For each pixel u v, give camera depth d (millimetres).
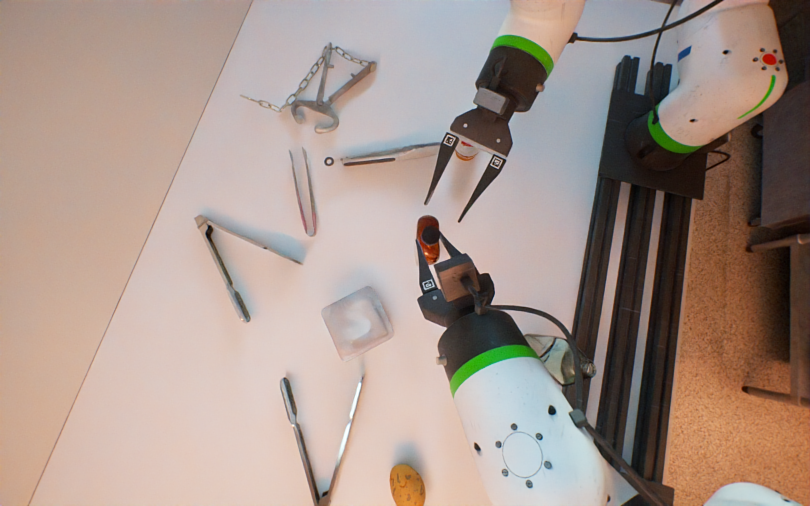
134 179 723
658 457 645
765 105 544
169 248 787
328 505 659
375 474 682
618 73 848
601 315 741
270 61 890
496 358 303
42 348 629
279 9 924
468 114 512
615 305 734
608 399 674
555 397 278
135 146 706
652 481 634
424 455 688
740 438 1490
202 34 798
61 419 701
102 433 705
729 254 1662
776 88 525
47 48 523
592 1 915
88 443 702
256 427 703
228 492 679
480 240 780
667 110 658
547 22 439
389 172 819
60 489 684
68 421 711
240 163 830
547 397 274
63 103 562
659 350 685
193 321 751
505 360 300
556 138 831
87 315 698
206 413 710
